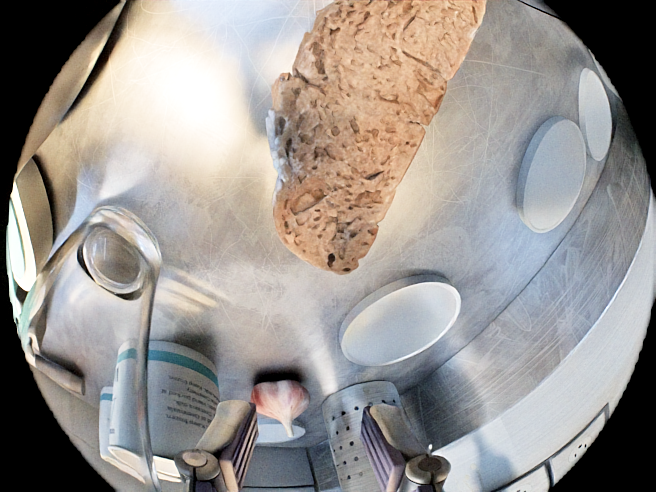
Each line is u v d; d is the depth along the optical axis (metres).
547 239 0.213
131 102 0.087
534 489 0.111
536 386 0.192
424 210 0.160
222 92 0.099
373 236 0.141
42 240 0.084
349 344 0.210
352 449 0.217
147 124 0.096
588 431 0.103
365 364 0.234
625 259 0.140
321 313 0.192
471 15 0.080
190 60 0.086
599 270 0.172
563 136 0.138
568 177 0.163
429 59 0.096
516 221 0.186
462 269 0.201
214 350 0.194
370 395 0.261
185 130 0.104
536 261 0.229
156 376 0.149
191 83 0.092
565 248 0.217
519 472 0.161
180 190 0.120
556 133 0.136
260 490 0.316
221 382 0.224
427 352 0.269
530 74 0.114
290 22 0.087
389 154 0.121
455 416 0.253
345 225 0.138
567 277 0.207
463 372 0.273
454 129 0.132
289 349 0.210
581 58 0.096
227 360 0.204
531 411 0.202
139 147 0.101
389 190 0.130
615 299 0.159
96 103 0.078
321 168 0.116
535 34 0.093
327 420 0.264
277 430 0.309
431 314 0.213
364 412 0.085
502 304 0.256
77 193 0.099
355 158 0.119
